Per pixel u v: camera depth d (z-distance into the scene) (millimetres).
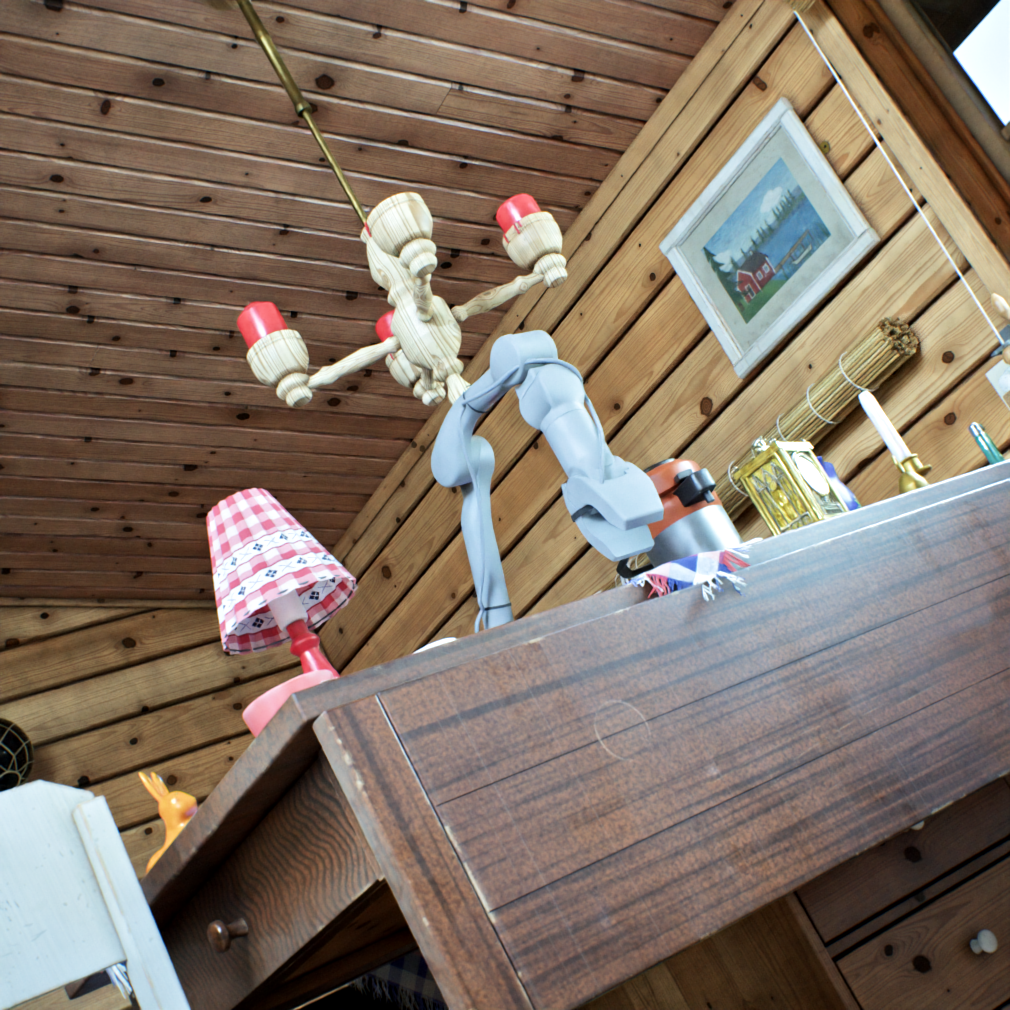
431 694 1342
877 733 1569
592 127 3088
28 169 2830
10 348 3260
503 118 3006
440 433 2261
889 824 1512
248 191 3018
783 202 2902
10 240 2979
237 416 3673
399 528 4133
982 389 2670
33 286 3109
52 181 2870
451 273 3389
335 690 1340
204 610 4425
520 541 3732
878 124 2704
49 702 4068
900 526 1754
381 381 3686
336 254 3242
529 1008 1232
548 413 2067
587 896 1311
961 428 2718
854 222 2775
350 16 2696
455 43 2819
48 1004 3680
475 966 1229
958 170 2619
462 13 2750
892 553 1723
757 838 1427
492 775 1329
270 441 3799
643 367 3286
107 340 3312
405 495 4051
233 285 3252
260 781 1409
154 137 2846
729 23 2905
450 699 1349
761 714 1509
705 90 3001
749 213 2969
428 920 1231
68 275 3105
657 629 1503
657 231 3174
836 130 2789
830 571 1661
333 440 3861
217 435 3722
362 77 2827
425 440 3917
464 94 2925
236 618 1848
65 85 2690
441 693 1348
